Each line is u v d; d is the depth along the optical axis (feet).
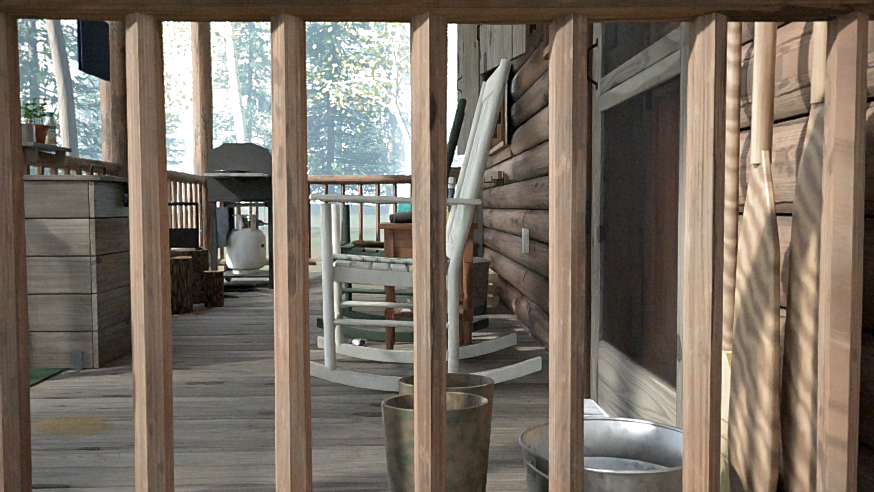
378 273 8.732
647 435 4.334
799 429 3.477
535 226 12.100
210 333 12.882
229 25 61.746
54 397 8.595
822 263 2.969
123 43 16.134
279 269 2.863
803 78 3.857
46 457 6.534
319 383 9.198
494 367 10.074
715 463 2.938
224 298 17.812
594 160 8.162
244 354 11.032
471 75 18.766
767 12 2.845
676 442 4.199
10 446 2.867
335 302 10.258
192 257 16.768
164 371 2.884
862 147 2.896
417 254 2.879
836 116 2.895
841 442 2.941
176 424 7.496
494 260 18.005
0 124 2.805
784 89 4.064
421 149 2.849
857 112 2.875
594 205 8.172
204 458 6.478
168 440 2.915
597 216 8.044
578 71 2.844
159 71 2.847
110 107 16.076
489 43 12.219
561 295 2.894
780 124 4.239
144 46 2.802
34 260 9.990
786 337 3.603
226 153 19.652
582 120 2.862
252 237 20.266
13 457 2.873
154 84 2.822
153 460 2.874
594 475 3.574
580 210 2.877
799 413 3.478
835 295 2.921
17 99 2.853
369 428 7.324
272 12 2.797
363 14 2.818
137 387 2.866
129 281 11.190
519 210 14.410
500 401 8.314
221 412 7.923
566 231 2.873
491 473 6.080
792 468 3.538
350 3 2.778
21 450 2.888
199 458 6.479
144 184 2.820
